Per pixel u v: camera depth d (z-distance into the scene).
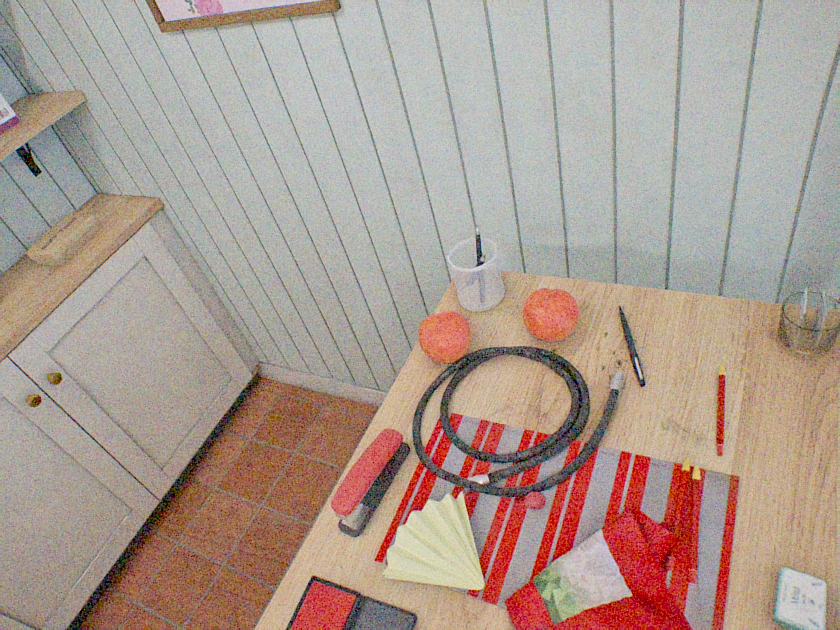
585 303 0.974
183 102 1.429
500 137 1.121
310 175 1.422
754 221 1.020
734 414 0.775
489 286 1.055
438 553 0.724
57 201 1.804
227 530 1.930
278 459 2.077
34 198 1.741
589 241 1.206
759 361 0.820
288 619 0.735
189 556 1.899
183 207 1.759
